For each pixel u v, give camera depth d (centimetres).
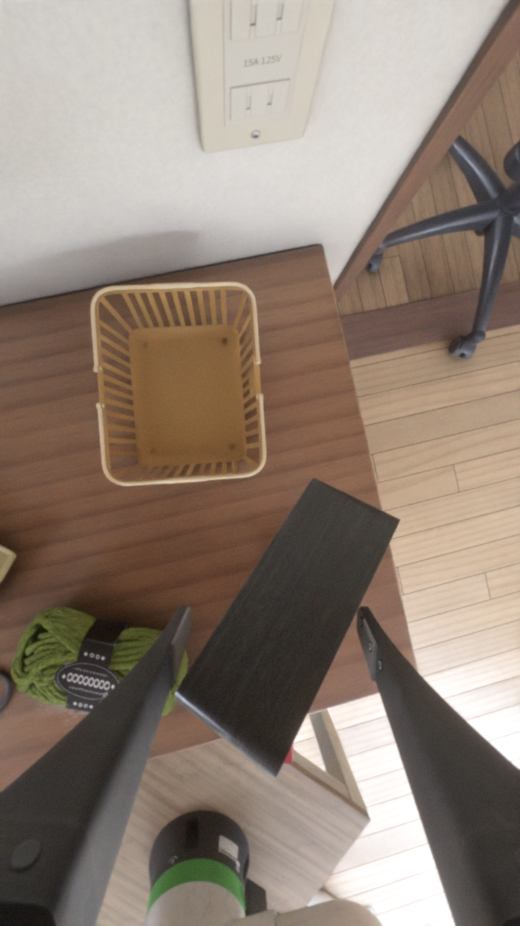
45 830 6.8
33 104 20.4
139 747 9.7
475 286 122.7
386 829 123.0
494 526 124.5
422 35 21.5
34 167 24.4
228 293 42.0
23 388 40.3
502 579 125.0
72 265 36.2
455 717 9.4
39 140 22.6
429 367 121.8
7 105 20.2
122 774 8.6
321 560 14.9
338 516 15.9
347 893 122.3
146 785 60.2
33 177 25.2
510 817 7.0
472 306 122.4
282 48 19.8
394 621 44.1
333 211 37.3
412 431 121.7
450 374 122.4
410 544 122.2
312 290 42.7
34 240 31.4
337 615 13.8
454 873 7.2
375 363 120.3
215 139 24.7
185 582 42.1
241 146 25.8
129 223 32.1
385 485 121.2
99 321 33.5
